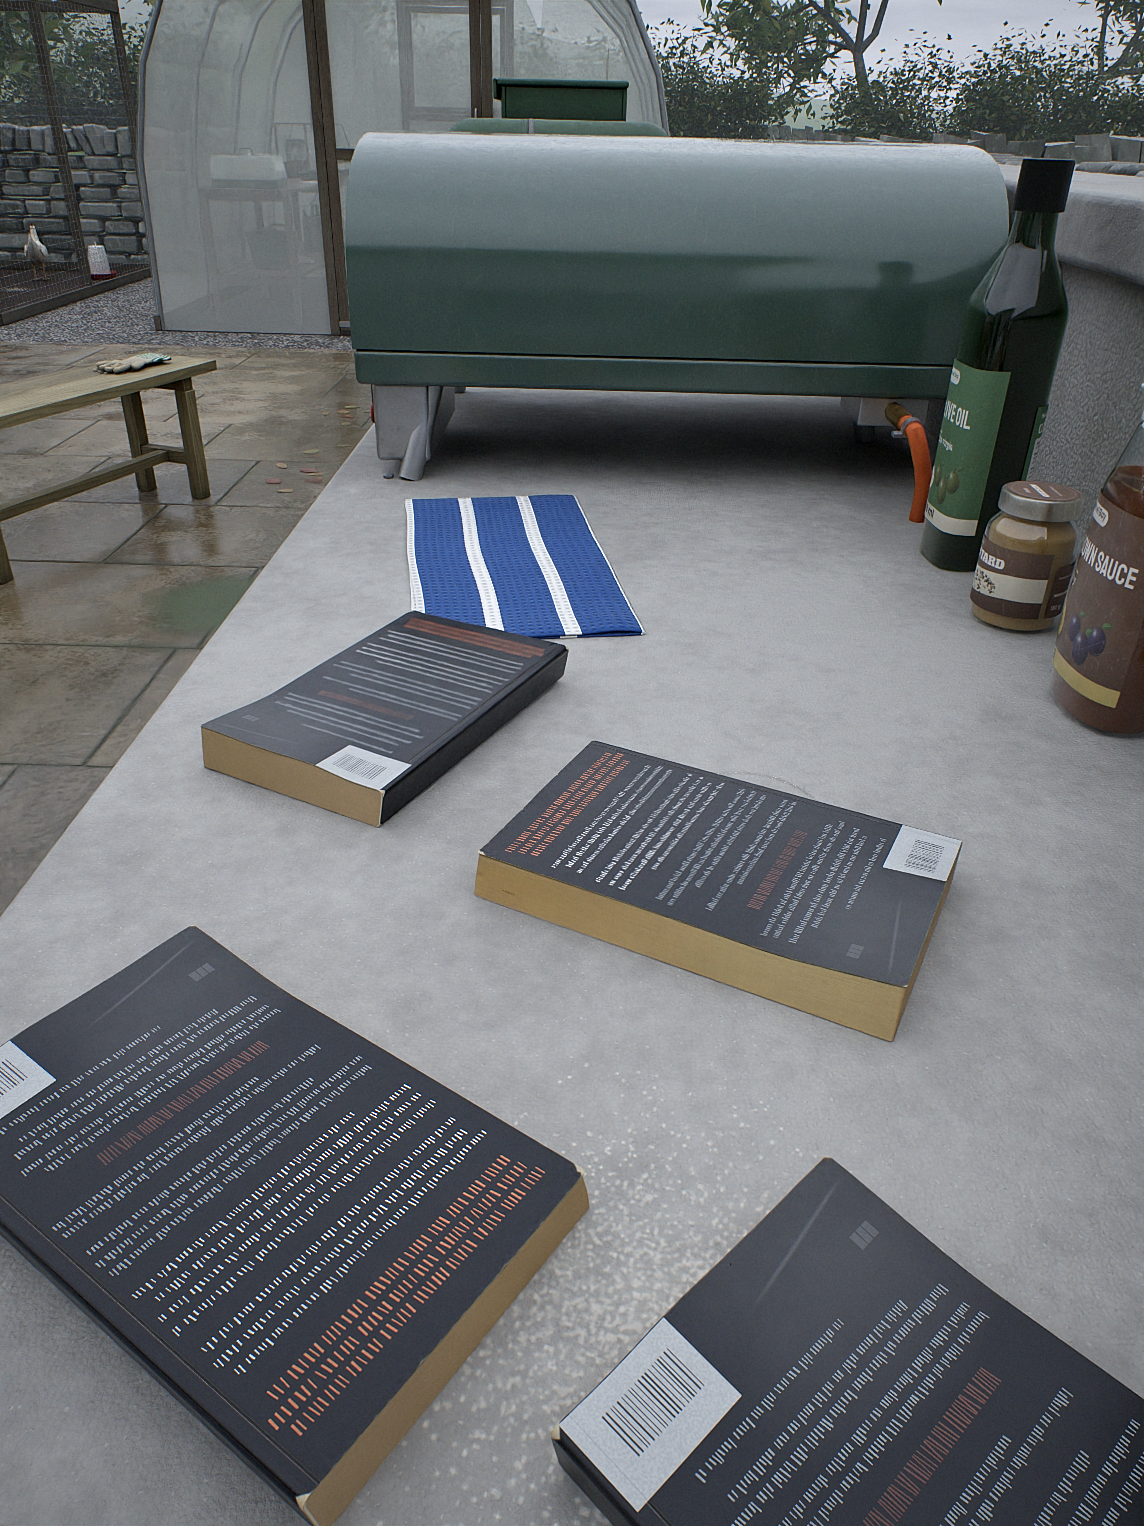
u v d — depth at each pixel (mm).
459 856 480
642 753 520
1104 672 573
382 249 880
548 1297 300
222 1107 329
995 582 699
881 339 902
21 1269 304
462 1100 334
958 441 768
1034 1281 308
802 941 403
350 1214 298
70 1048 346
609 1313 296
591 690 625
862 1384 260
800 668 656
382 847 485
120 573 3231
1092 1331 295
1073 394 847
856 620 723
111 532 3547
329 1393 255
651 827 466
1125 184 889
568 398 1296
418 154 899
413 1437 267
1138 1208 329
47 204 9945
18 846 2016
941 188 880
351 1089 337
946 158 909
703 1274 307
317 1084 338
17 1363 281
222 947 390
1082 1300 303
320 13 6039
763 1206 327
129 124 8872
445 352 916
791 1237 292
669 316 897
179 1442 265
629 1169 338
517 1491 257
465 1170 312
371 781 492
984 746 577
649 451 1091
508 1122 353
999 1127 355
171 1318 270
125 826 495
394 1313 273
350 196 877
